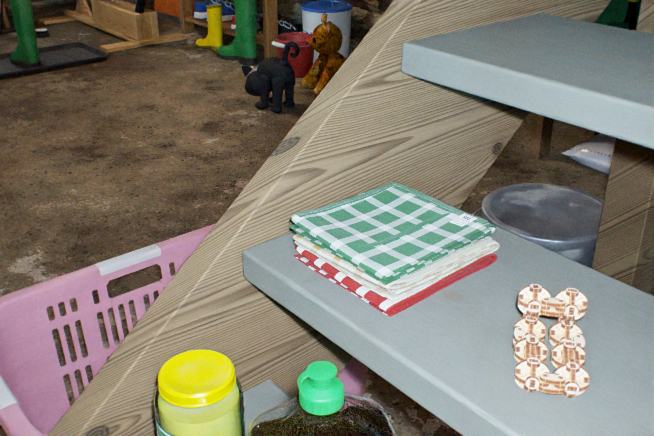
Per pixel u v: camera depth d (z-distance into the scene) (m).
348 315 0.708
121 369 0.790
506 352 0.656
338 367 1.011
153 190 2.357
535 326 0.656
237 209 0.832
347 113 0.854
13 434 0.981
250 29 3.594
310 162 0.844
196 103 3.143
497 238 0.845
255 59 3.665
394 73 0.880
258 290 0.863
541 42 0.863
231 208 0.838
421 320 0.700
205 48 3.969
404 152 0.941
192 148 2.681
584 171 2.490
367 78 0.855
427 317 0.705
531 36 0.890
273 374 0.931
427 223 0.786
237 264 0.828
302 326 0.934
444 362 0.644
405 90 0.902
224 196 2.317
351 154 0.882
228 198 2.304
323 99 0.857
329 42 3.142
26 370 1.308
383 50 0.855
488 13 0.949
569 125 2.894
